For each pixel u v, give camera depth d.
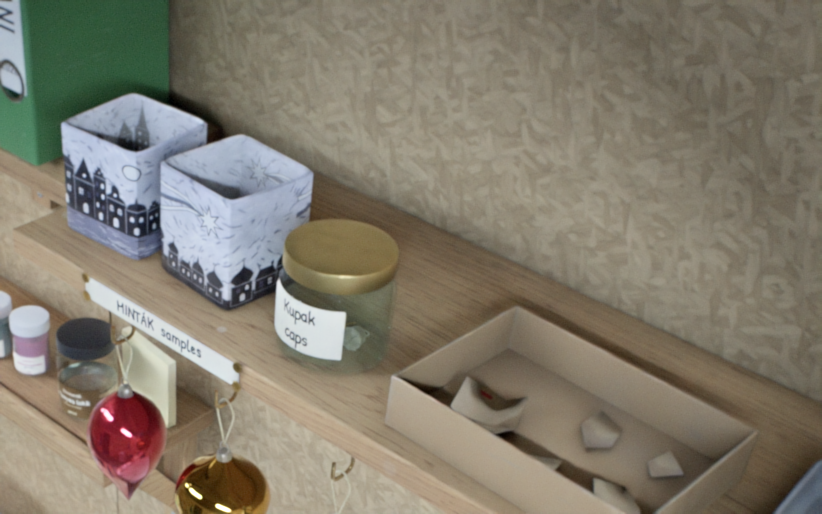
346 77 0.912
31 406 1.215
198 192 0.775
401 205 0.931
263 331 0.793
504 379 0.756
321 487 1.160
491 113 0.836
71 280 0.858
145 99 0.873
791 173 0.710
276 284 0.825
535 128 0.817
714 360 0.789
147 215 0.837
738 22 0.692
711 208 0.754
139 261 0.855
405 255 0.877
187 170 0.815
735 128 0.721
